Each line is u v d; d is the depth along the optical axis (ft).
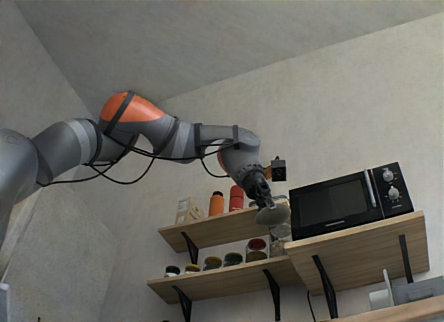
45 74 10.079
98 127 3.803
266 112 8.988
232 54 10.358
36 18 9.726
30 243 5.300
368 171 5.041
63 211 6.161
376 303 4.002
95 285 6.340
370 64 8.860
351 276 5.010
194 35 10.040
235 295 5.825
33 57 9.754
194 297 5.926
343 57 9.481
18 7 9.513
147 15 9.708
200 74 10.757
